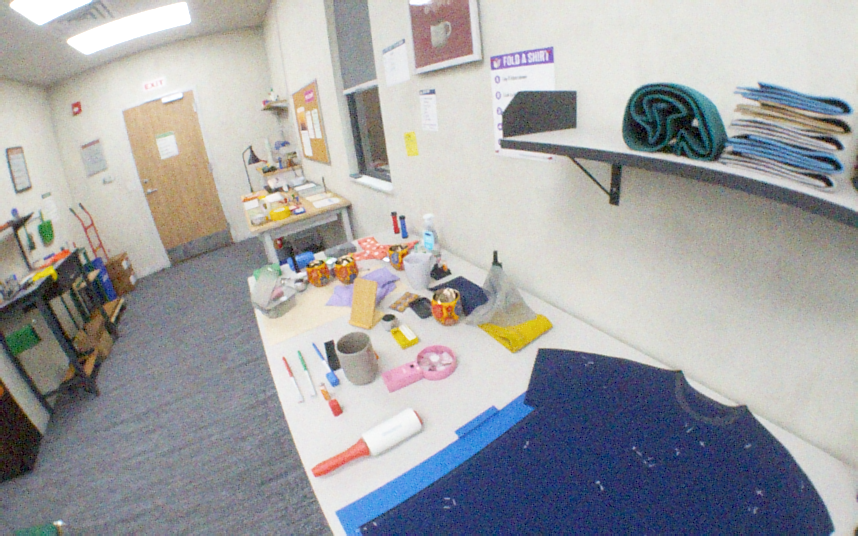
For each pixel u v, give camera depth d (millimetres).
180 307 2605
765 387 473
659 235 613
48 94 1933
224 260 3507
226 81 3284
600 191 700
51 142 2083
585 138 526
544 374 690
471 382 707
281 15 2375
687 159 348
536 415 602
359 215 2158
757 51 332
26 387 1142
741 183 281
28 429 998
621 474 457
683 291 600
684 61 444
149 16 1845
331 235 3066
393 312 978
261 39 3323
